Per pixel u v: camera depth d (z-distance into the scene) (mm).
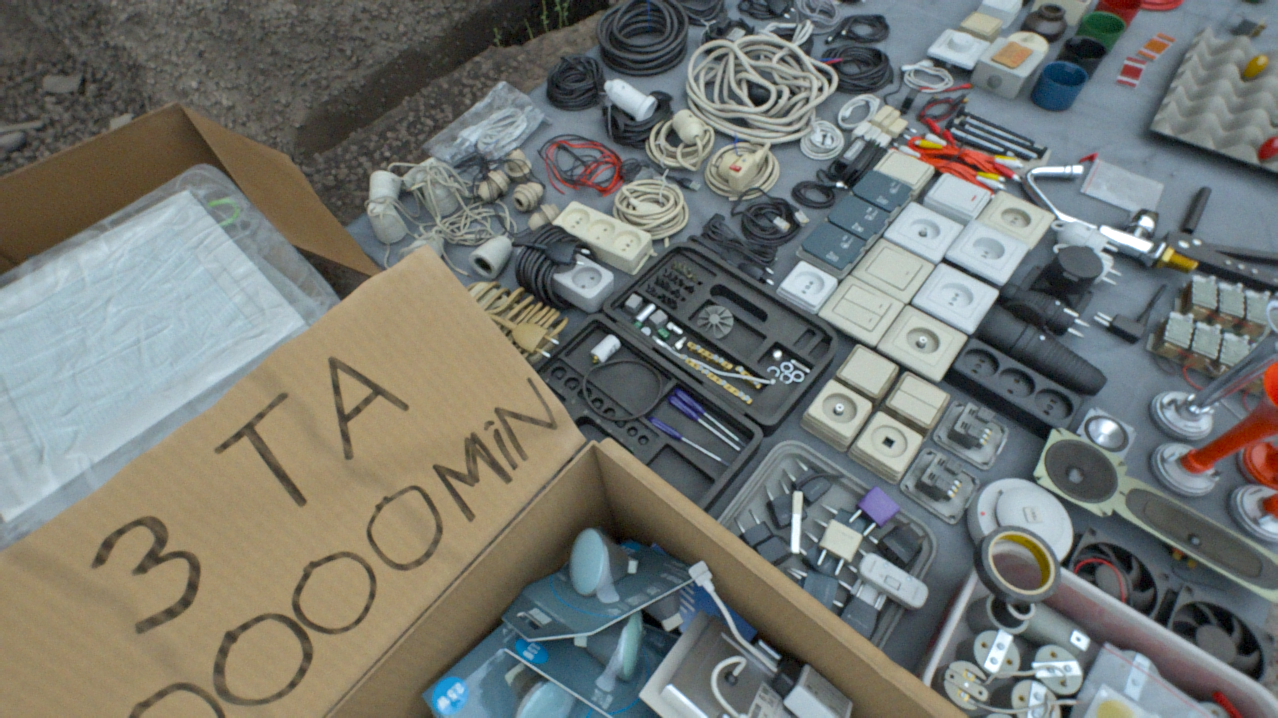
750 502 704
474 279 895
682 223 925
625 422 757
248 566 359
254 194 713
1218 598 636
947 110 1052
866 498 677
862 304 806
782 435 750
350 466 383
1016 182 957
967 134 950
